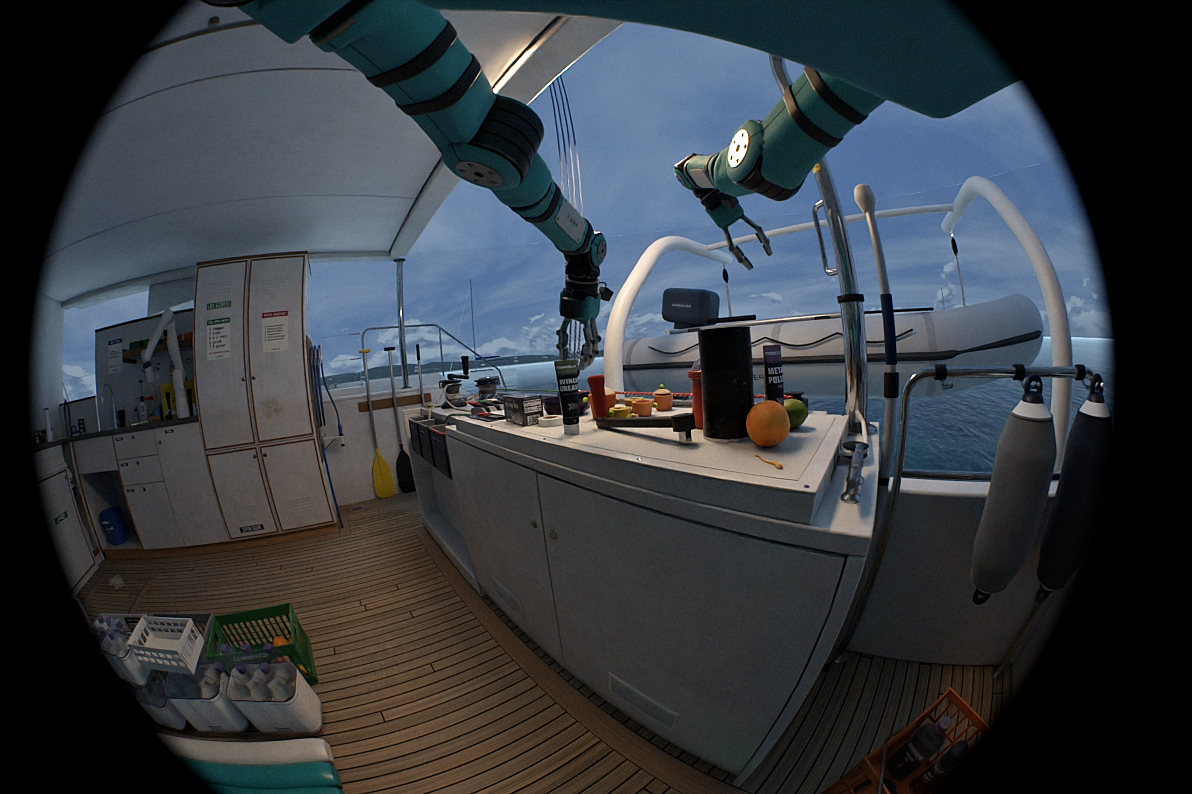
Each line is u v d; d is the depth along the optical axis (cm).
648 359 219.4
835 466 42.9
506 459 86.8
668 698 48.0
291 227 157.6
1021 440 20.3
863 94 13.4
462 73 18.3
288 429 164.6
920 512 50.3
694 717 42.5
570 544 67.7
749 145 28.9
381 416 254.2
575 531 65.7
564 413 74.3
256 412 150.0
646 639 52.2
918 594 45.7
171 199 64.2
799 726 41.8
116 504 69.5
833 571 27.3
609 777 42.2
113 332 78.5
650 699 51.7
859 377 56.9
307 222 160.1
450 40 14.9
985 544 24.9
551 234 48.1
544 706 69.5
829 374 131.6
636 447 59.2
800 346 140.5
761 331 164.0
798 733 39.6
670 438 62.7
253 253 167.7
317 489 175.2
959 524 39.6
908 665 39.1
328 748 34.4
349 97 76.3
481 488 102.6
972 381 76.7
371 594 121.8
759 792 25.9
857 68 5.0
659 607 49.3
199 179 68.5
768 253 59.1
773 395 53.0
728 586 38.9
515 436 80.9
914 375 50.5
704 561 42.1
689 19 5.4
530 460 75.8
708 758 38.2
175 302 134.9
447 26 13.8
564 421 74.7
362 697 61.7
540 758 49.6
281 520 155.5
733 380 53.2
